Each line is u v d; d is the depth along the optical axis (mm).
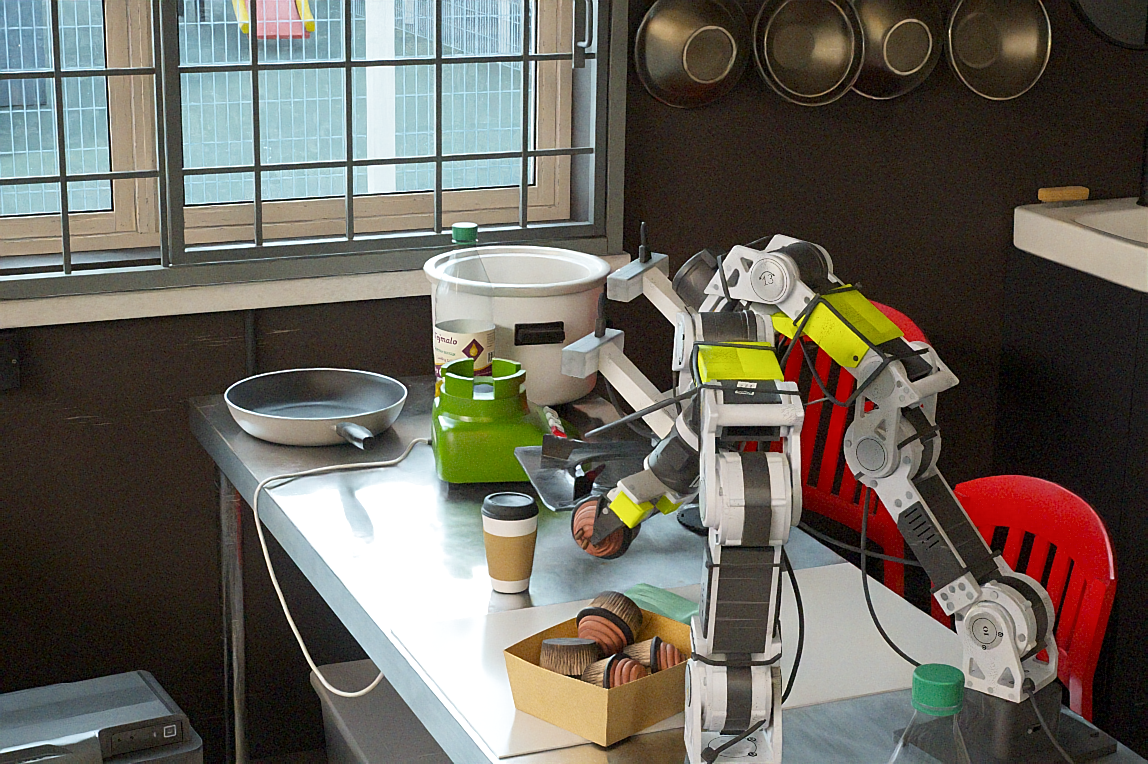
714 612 1767
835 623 2296
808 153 3561
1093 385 3574
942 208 3697
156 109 3070
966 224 3726
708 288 2075
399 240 3266
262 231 3310
